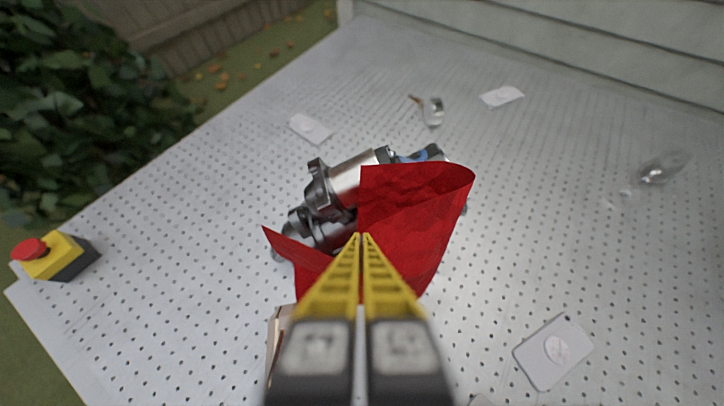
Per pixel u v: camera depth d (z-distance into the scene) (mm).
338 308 79
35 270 392
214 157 583
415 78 747
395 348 56
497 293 426
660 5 713
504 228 490
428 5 1064
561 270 447
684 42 733
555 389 358
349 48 832
